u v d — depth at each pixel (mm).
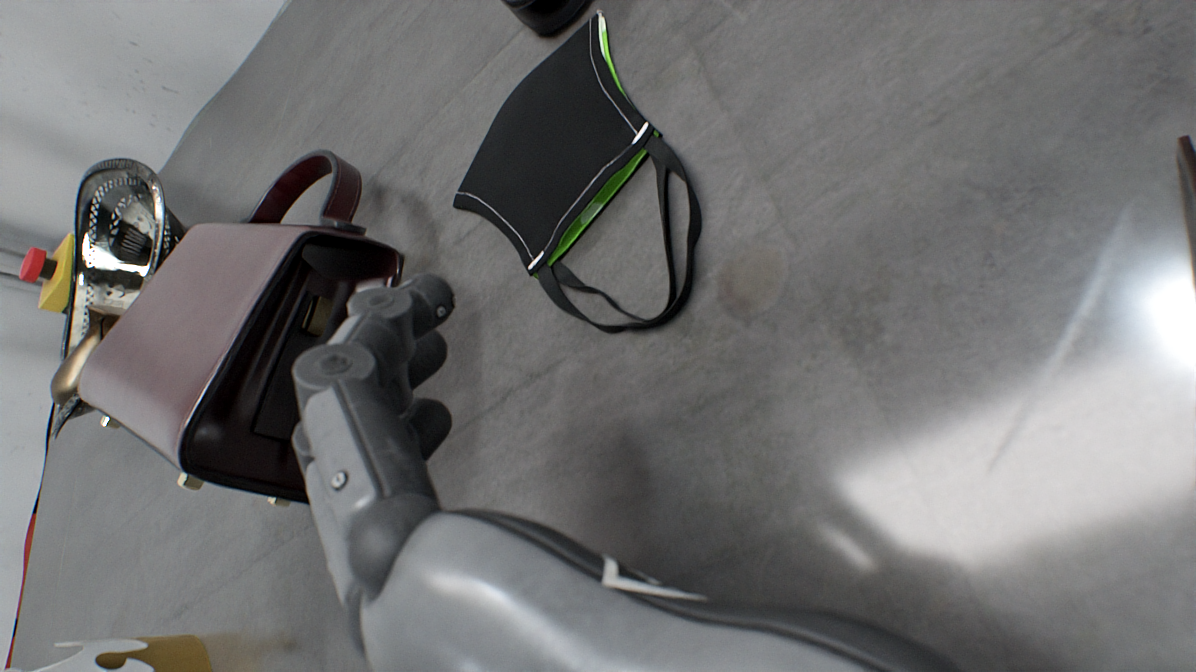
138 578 541
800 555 224
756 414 248
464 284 378
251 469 360
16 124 725
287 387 383
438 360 198
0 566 717
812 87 270
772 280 258
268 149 614
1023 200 211
